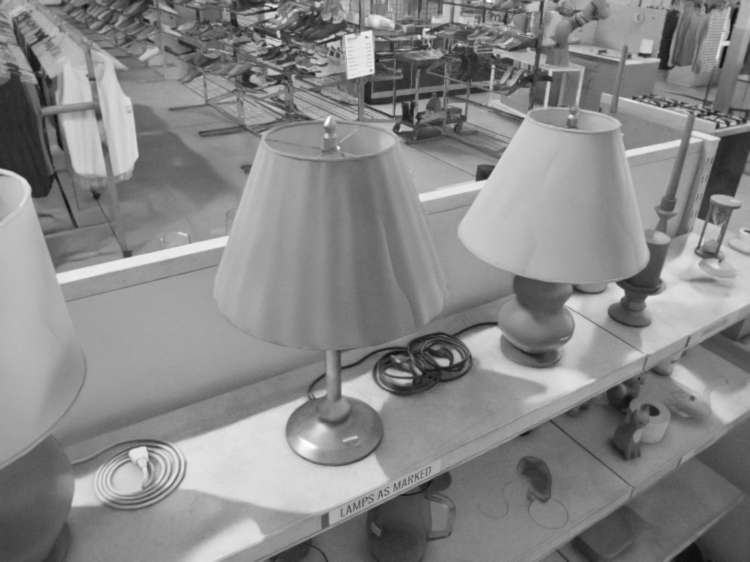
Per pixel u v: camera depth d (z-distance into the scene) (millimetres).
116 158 3544
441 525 1123
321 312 645
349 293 646
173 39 12744
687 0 6926
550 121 978
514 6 4752
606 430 1359
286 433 897
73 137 3348
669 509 1593
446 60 5916
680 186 1524
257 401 968
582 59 6510
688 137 1168
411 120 6274
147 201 4669
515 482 1219
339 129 767
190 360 951
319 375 1031
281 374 1031
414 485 864
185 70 9549
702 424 1381
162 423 917
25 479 609
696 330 1180
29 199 519
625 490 1198
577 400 1027
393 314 666
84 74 3260
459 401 980
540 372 1052
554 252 863
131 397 921
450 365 1022
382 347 1107
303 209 631
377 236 648
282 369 1064
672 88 9349
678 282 1355
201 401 965
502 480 1223
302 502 794
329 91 4841
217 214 4471
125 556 711
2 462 506
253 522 763
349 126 763
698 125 3747
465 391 1003
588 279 863
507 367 1063
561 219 857
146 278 850
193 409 947
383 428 921
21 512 595
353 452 859
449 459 887
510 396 994
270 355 1035
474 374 1043
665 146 1427
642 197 1448
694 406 1436
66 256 3830
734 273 1313
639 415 1224
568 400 1009
